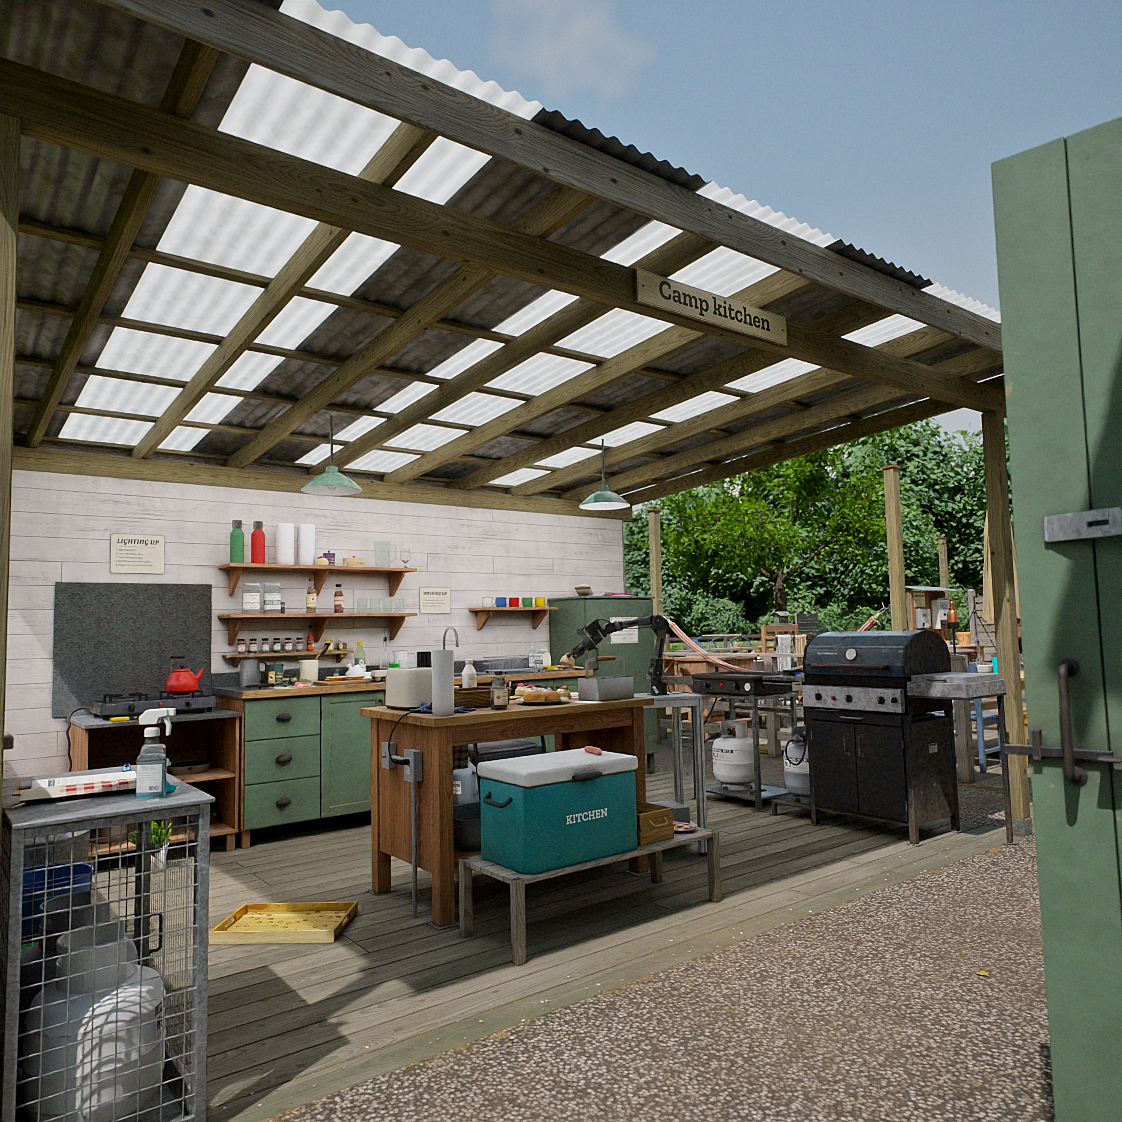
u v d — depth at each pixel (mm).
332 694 5184
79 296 3458
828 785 4984
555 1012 2670
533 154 2508
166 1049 2338
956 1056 2351
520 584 6871
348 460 5582
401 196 2581
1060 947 1337
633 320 4043
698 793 4460
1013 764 4760
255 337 3572
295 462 6055
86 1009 1986
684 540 25463
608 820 3375
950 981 2838
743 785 5813
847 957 3057
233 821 4819
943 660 4874
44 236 2931
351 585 5972
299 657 5475
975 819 5131
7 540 1883
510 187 2878
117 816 1994
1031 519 1390
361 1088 2254
